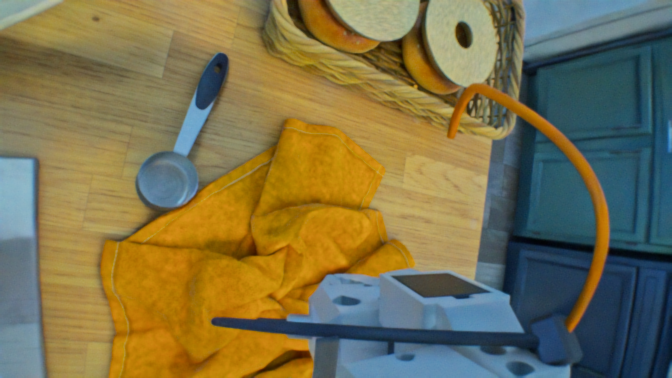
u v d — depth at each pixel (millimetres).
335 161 330
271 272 288
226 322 113
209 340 255
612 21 1459
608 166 1515
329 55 269
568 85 1747
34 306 226
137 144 273
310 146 333
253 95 317
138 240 267
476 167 456
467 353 88
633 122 1445
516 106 81
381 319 135
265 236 290
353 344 137
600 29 1532
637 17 1369
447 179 431
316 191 325
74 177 252
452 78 351
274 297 304
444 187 428
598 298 1418
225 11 306
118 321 261
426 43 341
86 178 256
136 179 255
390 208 389
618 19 1435
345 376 77
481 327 97
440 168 425
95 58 258
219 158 303
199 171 295
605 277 1412
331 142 337
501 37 407
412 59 366
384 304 133
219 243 299
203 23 297
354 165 365
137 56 273
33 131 239
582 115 1660
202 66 297
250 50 316
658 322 1187
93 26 257
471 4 364
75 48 251
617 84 1529
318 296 165
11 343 218
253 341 287
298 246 292
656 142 1344
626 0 1345
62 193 248
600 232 73
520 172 2001
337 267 343
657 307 1203
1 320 215
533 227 1777
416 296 110
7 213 220
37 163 234
